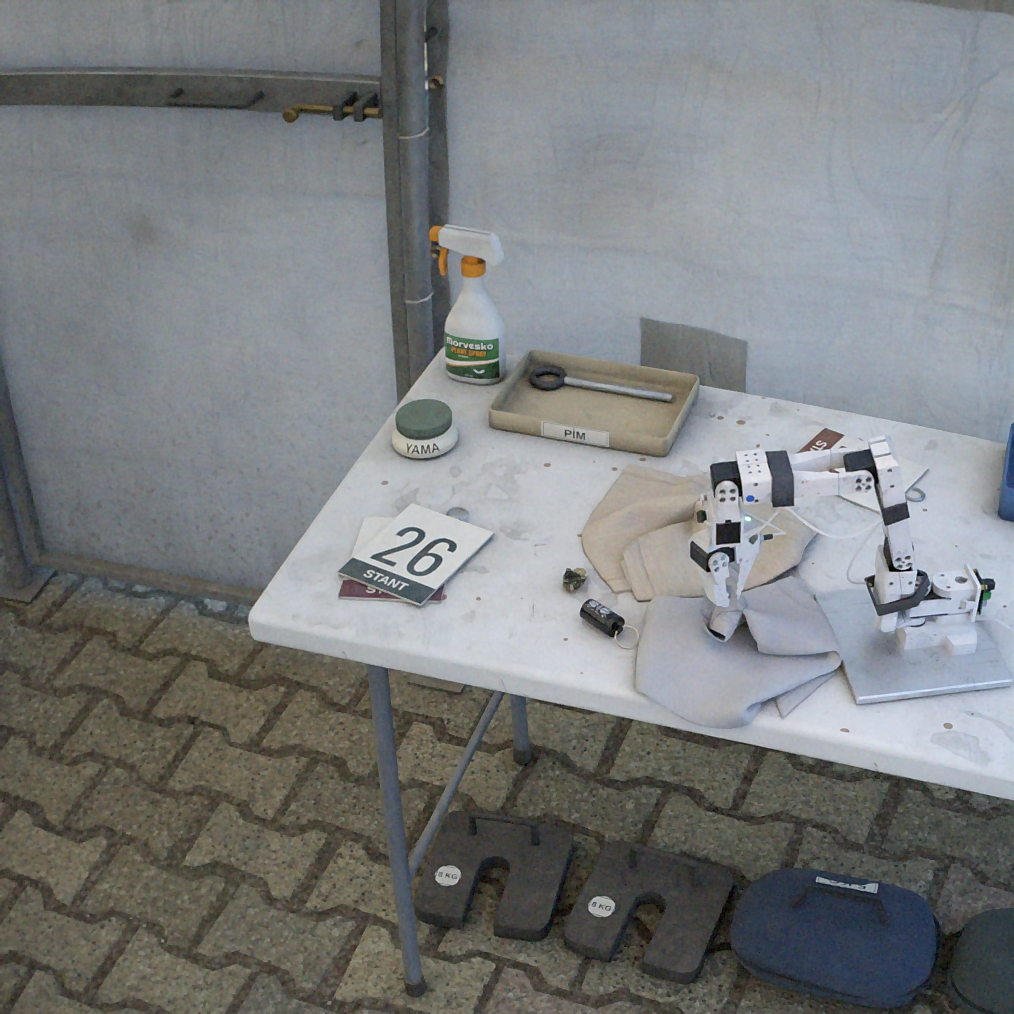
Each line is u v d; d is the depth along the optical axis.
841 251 2.125
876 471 1.622
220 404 2.520
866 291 2.176
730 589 1.725
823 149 2.015
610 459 2.016
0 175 2.254
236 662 2.773
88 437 2.629
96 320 2.440
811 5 1.868
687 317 2.253
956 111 1.953
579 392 2.111
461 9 1.964
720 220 2.128
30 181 2.255
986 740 1.725
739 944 2.371
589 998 2.358
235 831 2.507
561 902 2.471
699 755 2.709
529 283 2.247
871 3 1.850
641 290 2.243
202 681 2.733
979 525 1.983
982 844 2.625
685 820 2.607
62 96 2.101
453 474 1.972
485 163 2.115
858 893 2.411
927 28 1.861
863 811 2.652
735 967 2.416
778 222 2.101
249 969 2.328
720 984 2.392
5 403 2.580
